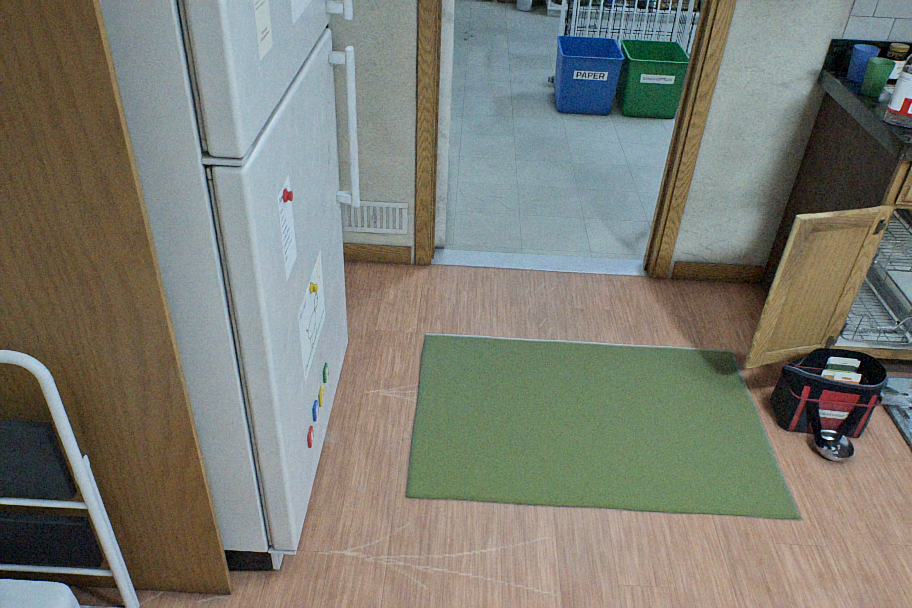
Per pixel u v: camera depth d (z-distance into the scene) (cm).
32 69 109.2
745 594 193.1
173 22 109.9
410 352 266.5
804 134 274.7
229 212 128.4
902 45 247.2
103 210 122.7
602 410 245.9
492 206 357.8
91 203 122.0
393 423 237.5
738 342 279.6
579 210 358.3
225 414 157.1
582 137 430.1
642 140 430.4
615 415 244.2
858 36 253.2
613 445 233.3
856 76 247.9
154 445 155.5
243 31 117.8
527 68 525.1
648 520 211.0
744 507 215.6
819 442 237.1
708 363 268.0
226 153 122.0
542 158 404.5
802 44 255.8
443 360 263.0
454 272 309.8
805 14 250.1
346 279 302.2
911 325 257.4
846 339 256.5
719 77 263.5
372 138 281.6
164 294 133.9
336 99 273.2
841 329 250.6
